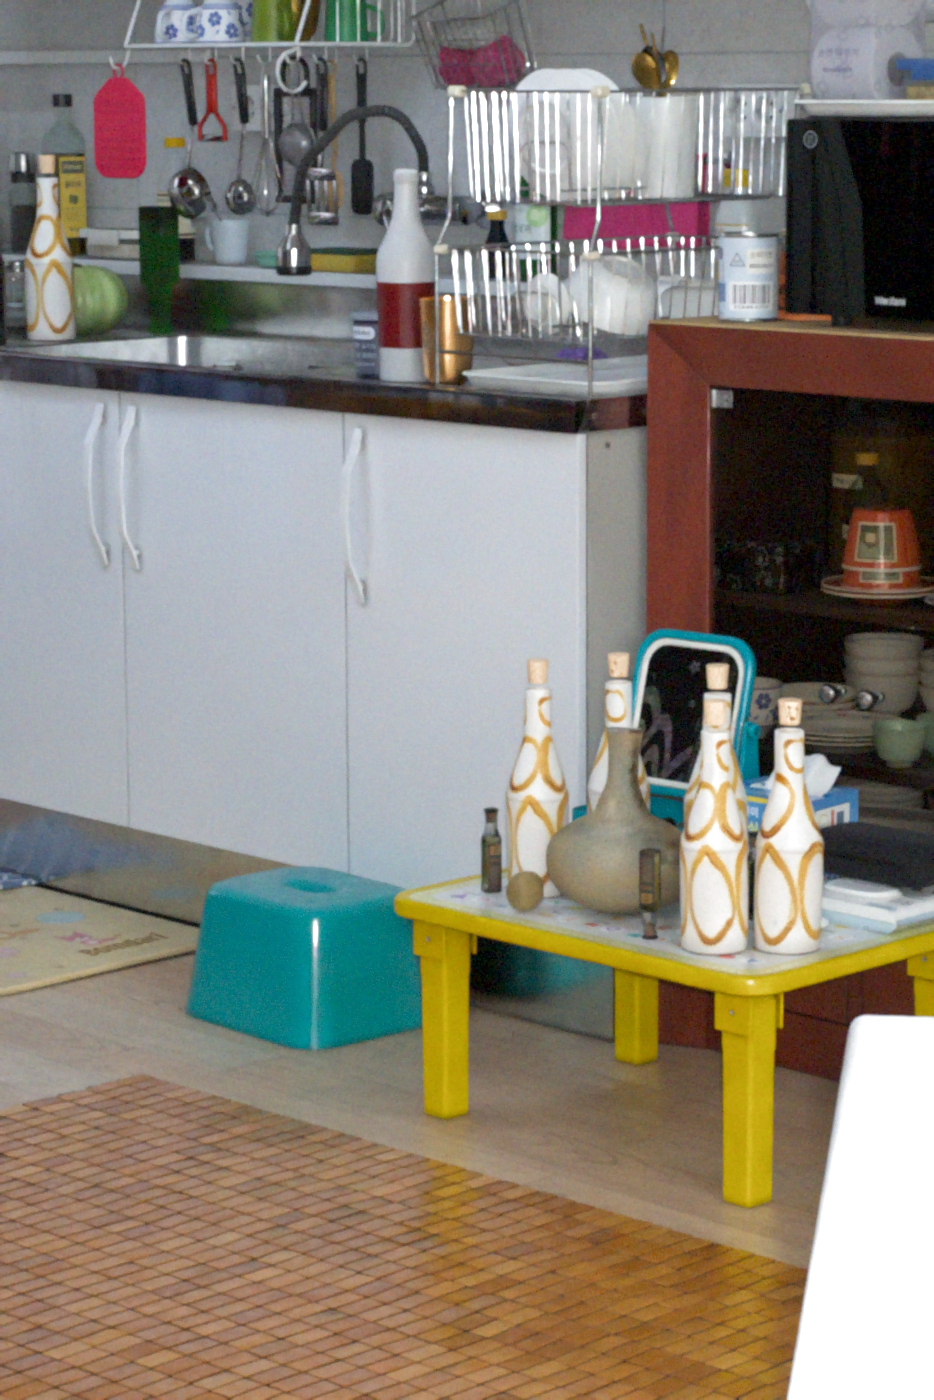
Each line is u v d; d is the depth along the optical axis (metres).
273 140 5.774
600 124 4.495
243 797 5.075
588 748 4.597
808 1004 4.533
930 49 4.808
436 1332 3.613
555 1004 4.771
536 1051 4.664
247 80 5.801
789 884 4.026
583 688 4.578
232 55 5.819
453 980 4.337
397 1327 3.632
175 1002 4.919
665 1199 4.051
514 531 4.618
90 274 5.688
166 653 5.159
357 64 5.525
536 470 4.575
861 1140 1.309
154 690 5.190
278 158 5.680
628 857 4.163
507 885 4.250
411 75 5.527
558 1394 3.442
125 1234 3.922
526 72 5.330
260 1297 3.719
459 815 4.759
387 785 4.854
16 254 6.158
